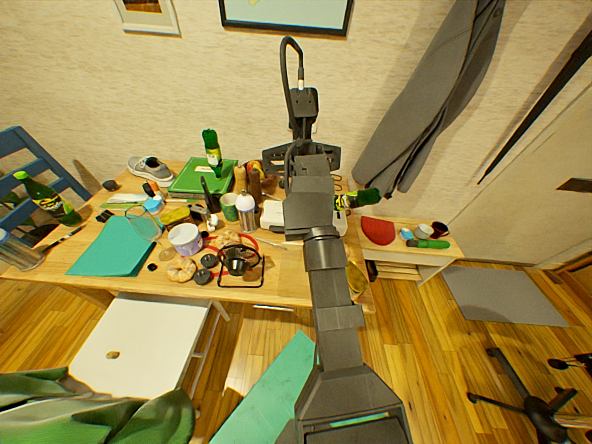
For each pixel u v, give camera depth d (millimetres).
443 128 841
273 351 1134
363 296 627
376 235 1179
